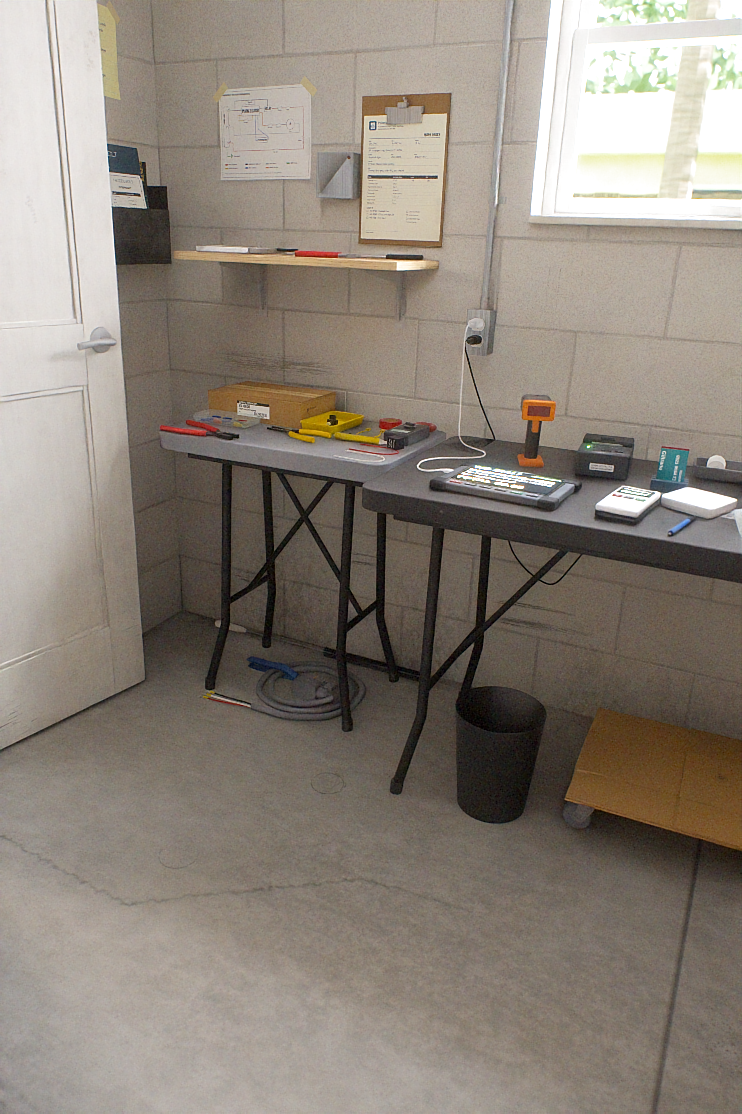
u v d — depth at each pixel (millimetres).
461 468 1771
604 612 2176
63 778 1961
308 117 2106
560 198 2003
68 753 2055
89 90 1807
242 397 2202
